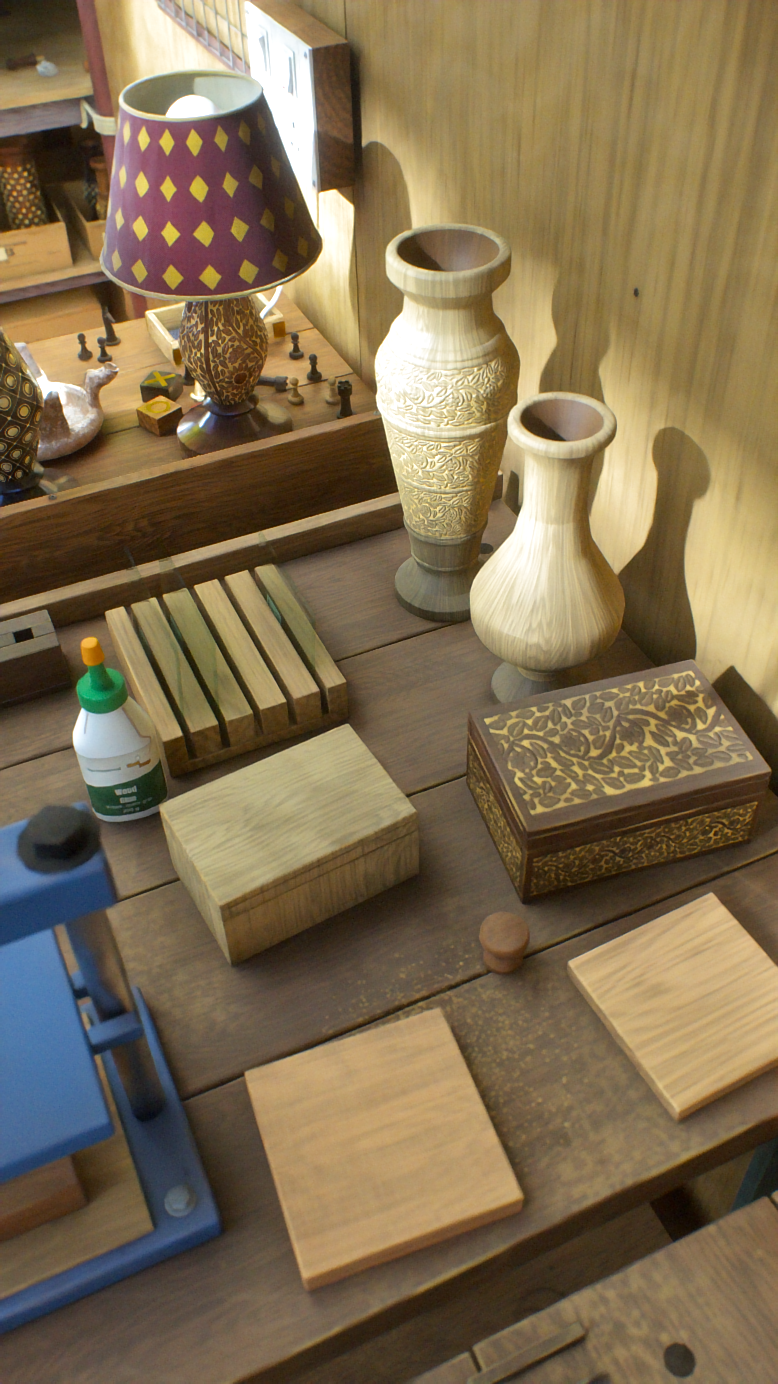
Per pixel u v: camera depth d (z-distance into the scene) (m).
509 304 1.107
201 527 1.215
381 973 0.811
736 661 0.944
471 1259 0.676
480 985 0.802
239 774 0.849
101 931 0.591
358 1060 0.743
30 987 0.646
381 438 1.240
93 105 2.489
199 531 1.217
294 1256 0.679
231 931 0.792
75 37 2.669
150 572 1.080
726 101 0.760
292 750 0.864
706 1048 0.750
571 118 0.923
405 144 1.204
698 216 0.820
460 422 0.917
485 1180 0.688
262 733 0.958
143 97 1.154
